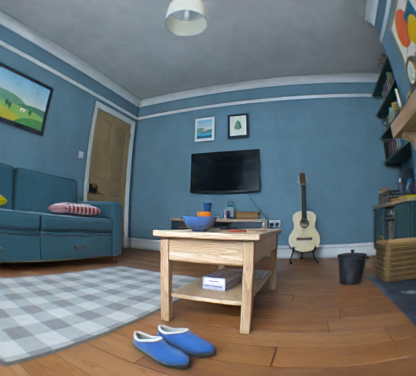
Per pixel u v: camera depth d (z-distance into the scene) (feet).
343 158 10.041
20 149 7.316
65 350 1.982
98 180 11.274
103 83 11.377
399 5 3.722
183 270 7.678
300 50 9.019
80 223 6.632
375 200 9.270
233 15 7.383
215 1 6.723
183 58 10.107
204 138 12.418
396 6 3.911
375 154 9.513
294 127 11.012
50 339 2.092
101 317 3.160
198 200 12.116
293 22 7.410
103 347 2.286
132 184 13.614
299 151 10.790
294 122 11.042
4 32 5.742
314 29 7.585
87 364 1.827
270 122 11.443
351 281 4.970
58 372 1.520
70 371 1.607
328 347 2.292
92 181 10.902
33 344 1.839
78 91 9.930
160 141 13.377
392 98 7.781
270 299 4.585
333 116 10.422
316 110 10.742
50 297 3.523
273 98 11.488
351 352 2.035
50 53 8.132
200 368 2.075
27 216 4.967
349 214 9.623
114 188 12.318
